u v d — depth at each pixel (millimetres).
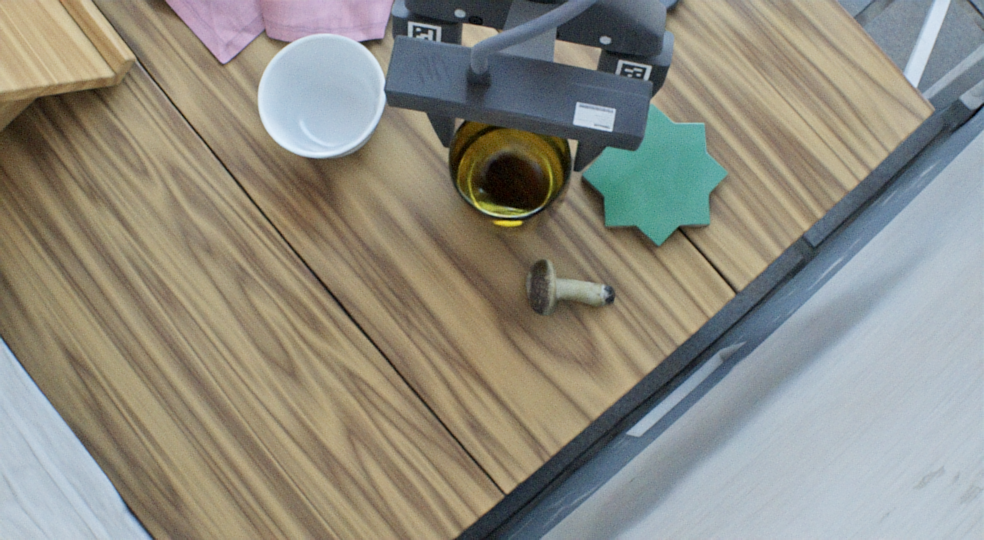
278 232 793
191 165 796
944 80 1272
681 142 781
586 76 529
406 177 792
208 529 763
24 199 795
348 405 773
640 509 847
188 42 808
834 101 793
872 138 789
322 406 773
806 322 1070
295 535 762
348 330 779
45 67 732
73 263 789
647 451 1169
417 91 527
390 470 767
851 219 1654
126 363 779
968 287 605
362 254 785
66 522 649
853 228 1546
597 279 780
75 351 781
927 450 416
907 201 1267
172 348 780
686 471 839
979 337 494
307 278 784
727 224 783
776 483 571
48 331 783
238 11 808
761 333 1315
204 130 799
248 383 776
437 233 786
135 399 776
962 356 491
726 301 777
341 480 766
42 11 772
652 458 1082
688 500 724
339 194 791
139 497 767
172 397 775
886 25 1689
